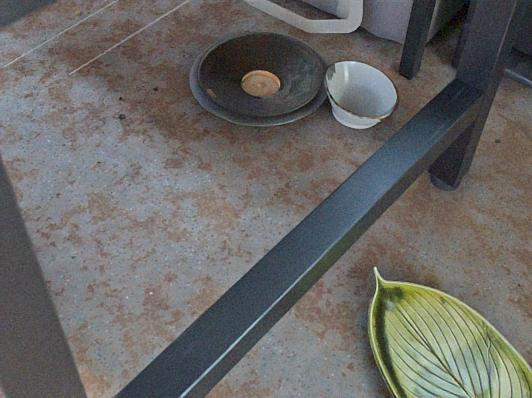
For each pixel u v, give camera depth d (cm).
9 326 39.6
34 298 40.1
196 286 99.5
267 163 115.9
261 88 126.8
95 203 109.5
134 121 122.2
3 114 122.8
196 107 124.9
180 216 108.0
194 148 118.0
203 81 123.3
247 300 72.9
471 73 95.7
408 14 129.3
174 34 139.3
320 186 112.7
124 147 117.9
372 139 120.2
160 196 110.7
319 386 89.6
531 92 129.2
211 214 108.4
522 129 122.5
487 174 115.1
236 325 70.9
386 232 106.6
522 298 99.1
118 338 93.7
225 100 121.0
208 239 105.1
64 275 100.4
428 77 131.6
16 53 134.4
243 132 120.8
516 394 88.4
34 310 40.7
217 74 126.3
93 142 118.5
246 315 71.7
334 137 120.3
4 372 41.5
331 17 144.1
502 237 106.3
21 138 118.9
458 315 95.5
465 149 104.1
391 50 137.0
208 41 137.9
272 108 120.2
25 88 127.6
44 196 110.3
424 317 95.7
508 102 127.2
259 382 89.9
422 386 88.9
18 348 41.3
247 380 90.0
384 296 97.3
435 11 132.0
